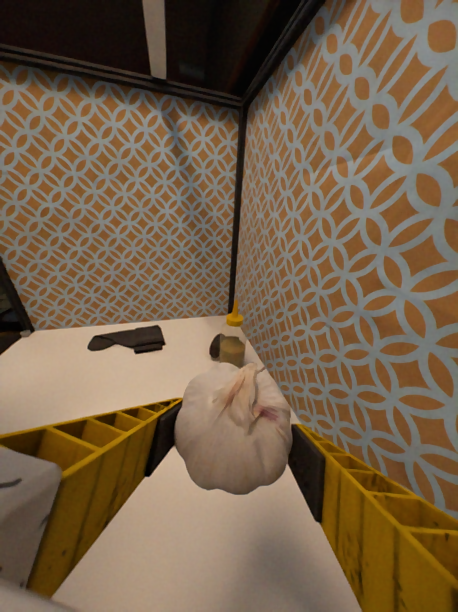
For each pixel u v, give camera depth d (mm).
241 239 663
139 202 579
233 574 223
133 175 546
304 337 370
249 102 507
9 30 1900
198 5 1616
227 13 1330
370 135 222
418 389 195
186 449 67
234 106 529
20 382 459
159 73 447
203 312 808
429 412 188
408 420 206
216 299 797
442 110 162
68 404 414
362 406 259
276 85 394
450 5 151
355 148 241
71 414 393
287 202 390
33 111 443
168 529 254
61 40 2007
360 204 241
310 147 316
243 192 613
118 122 490
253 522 264
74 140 483
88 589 208
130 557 231
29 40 2016
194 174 585
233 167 605
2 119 435
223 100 512
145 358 561
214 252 708
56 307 645
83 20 1784
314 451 62
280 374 471
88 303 667
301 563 233
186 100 506
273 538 251
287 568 229
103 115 477
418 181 182
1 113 431
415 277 191
